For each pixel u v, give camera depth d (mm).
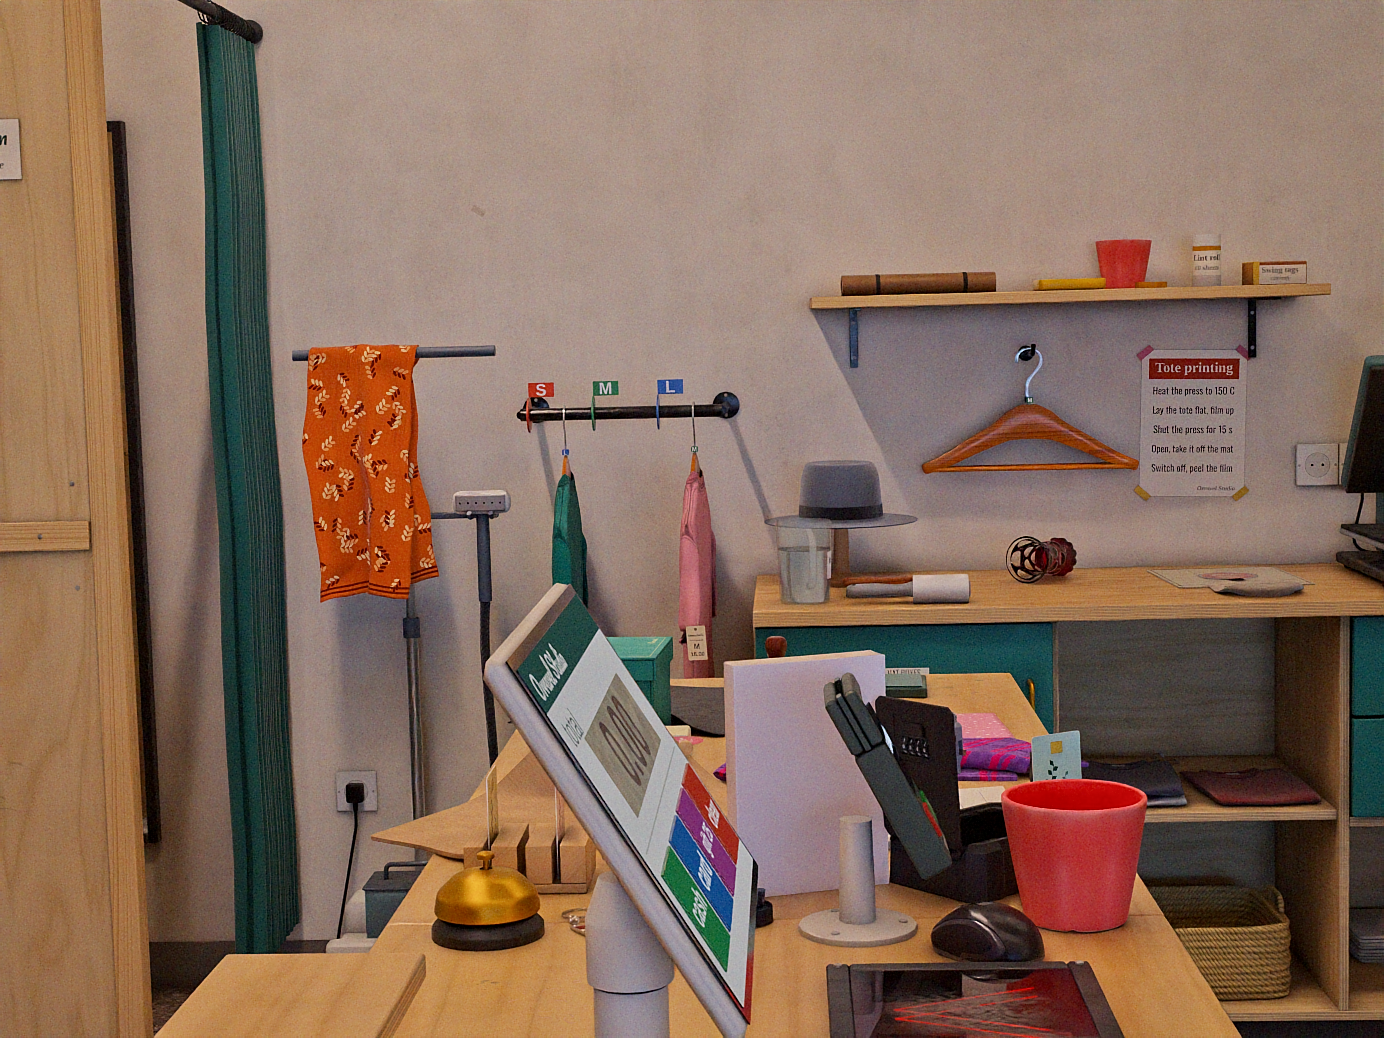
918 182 4206
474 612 4331
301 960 1112
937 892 1655
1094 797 1615
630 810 899
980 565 4273
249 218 4101
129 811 3214
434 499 4313
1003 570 4250
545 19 4210
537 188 4242
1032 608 3725
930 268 4221
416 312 4278
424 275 4270
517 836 1721
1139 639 4262
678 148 4222
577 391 4278
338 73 4239
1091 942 1523
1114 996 1401
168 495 4338
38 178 3133
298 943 4411
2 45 3116
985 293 3963
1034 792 1616
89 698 3205
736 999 869
